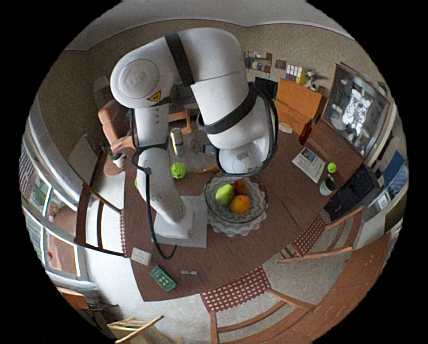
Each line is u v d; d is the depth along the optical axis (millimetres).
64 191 705
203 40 66
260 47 1702
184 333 342
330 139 815
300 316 101
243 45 1986
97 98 1559
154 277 273
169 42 59
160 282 264
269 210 463
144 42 1186
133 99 90
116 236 970
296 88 1353
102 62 972
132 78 70
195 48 72
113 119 1043
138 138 253
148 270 298
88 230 910
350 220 959
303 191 516
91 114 1478
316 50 695
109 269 683
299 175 585
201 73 100
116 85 69
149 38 1154
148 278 276
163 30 1113
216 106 136
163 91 100
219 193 443
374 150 566
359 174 640
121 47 977
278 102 1857
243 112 144
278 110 1961
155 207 252
